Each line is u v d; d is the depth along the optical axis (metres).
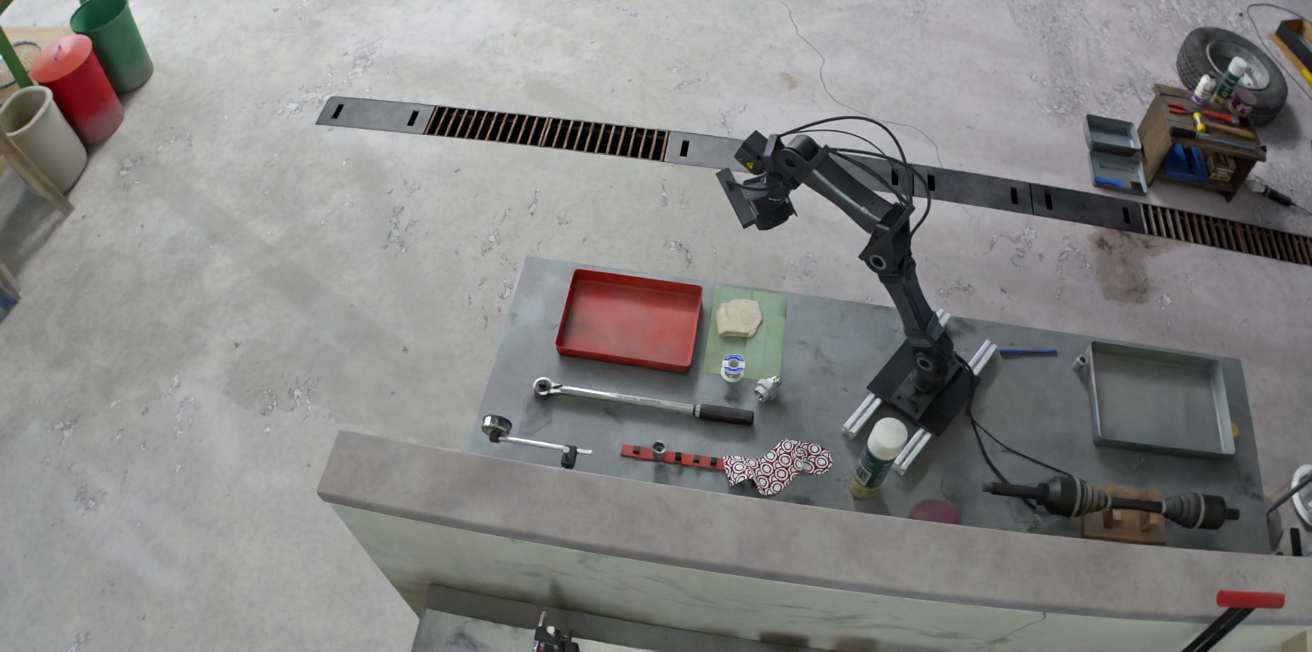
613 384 1.958
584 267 2.136
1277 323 3.043
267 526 2.654
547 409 1.925
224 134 3.622
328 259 3.235
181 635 2.449
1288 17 4.211
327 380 2.948
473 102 3.691
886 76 3.777
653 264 3.208
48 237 3.324
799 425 1.898
